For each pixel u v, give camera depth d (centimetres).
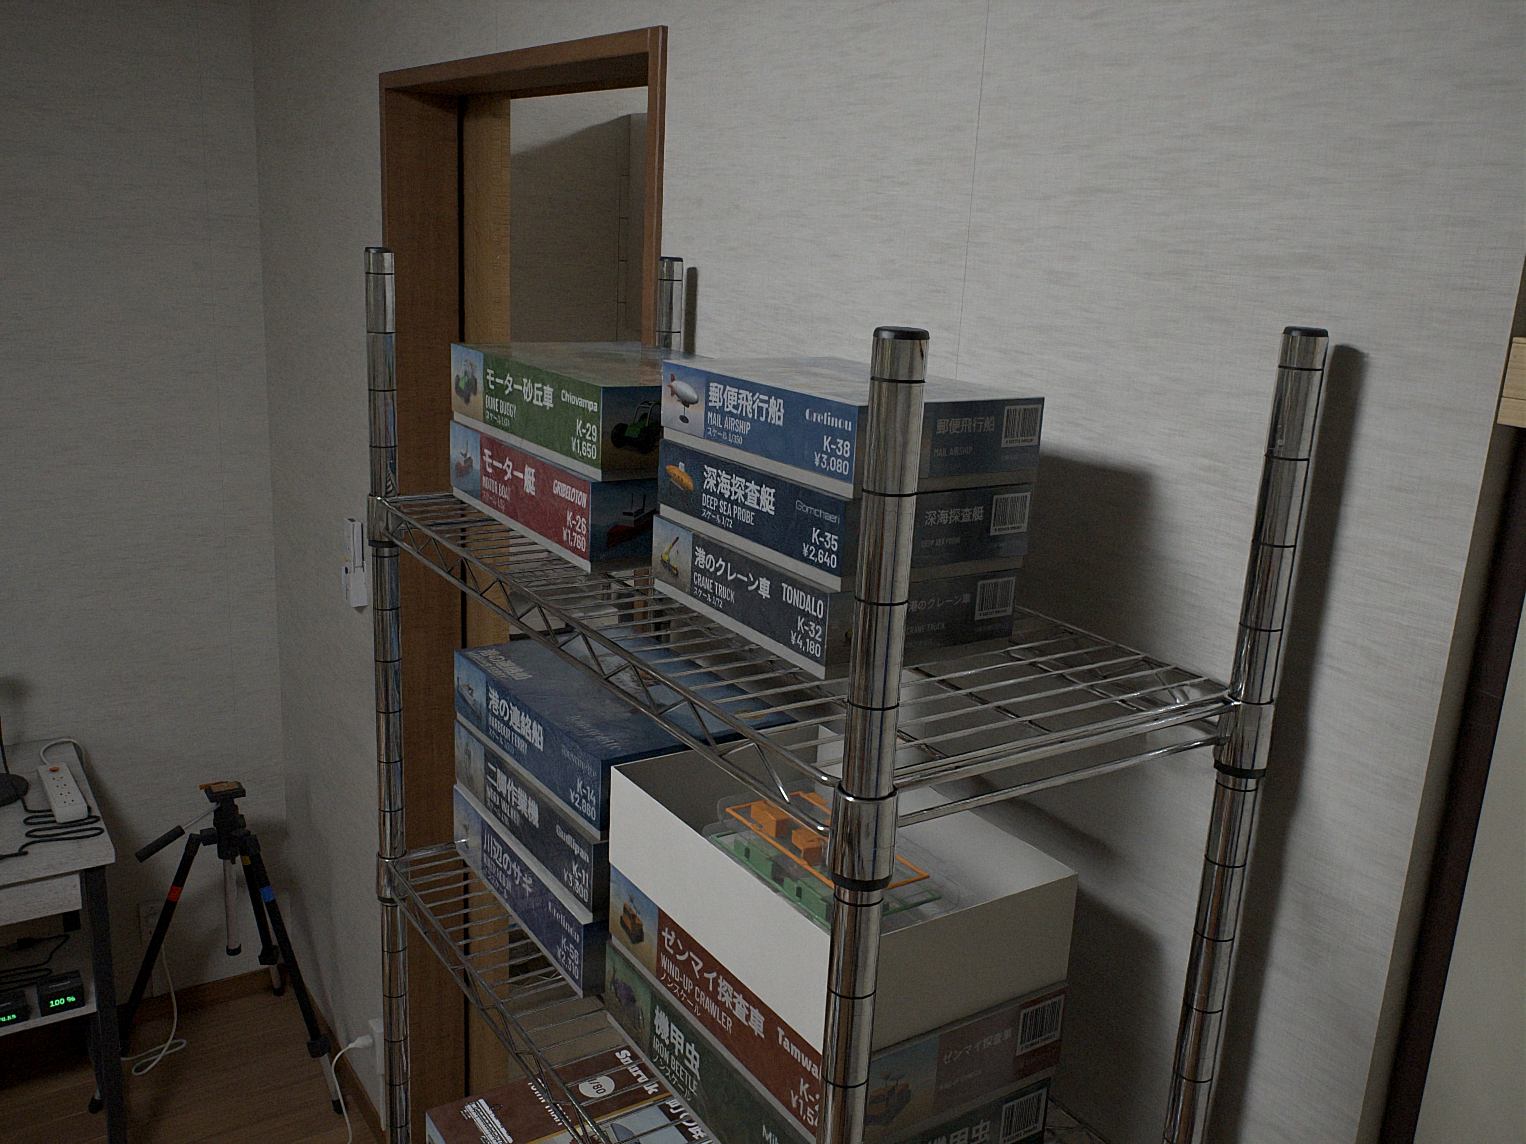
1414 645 74.7
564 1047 302.7
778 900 82.5
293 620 286.2
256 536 291.4
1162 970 92.5
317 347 250.2
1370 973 79.1
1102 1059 98.2
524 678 120.6
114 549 276.0
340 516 248.7
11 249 253.2
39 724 276.1
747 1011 87.4
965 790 108.0
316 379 252.9
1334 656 79.0
